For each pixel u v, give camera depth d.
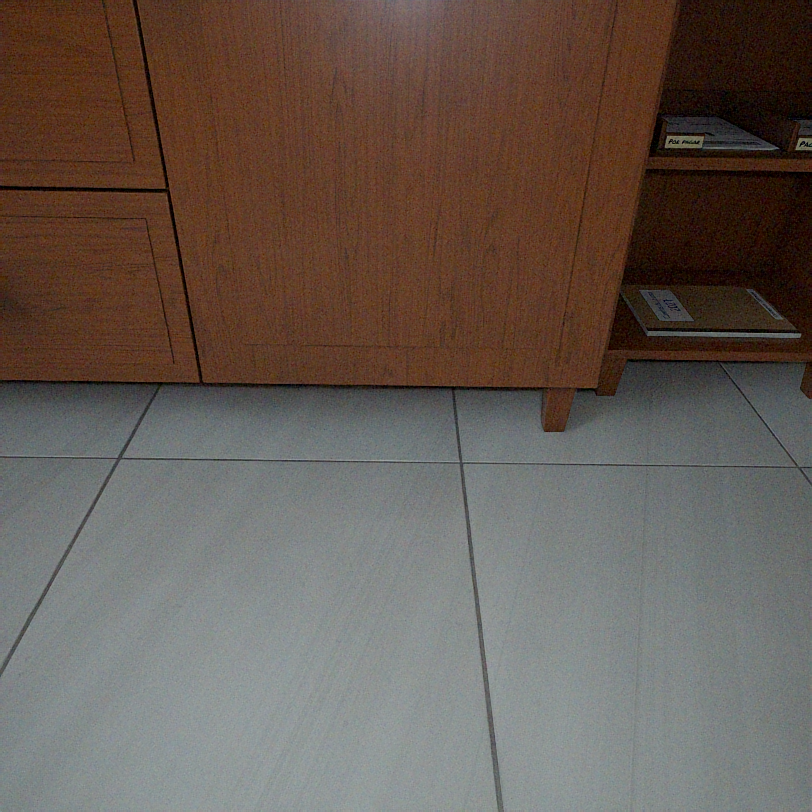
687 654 0.665
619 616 0.702
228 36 0.649
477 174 0.722
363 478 0.876
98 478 0.867
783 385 1.086
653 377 1.099
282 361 0.852
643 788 0.558
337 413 0.997
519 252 0.771
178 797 0.545
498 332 0.828
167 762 0.568
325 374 0.863
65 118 0.690
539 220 0.750
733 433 0.974
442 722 0.602
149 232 0.759
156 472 0.879
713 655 0.665
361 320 0.818
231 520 0.808
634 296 1.110
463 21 0.643
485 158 0.713
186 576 0.735
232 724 0.597
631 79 0.673
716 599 0.723
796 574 0.754
